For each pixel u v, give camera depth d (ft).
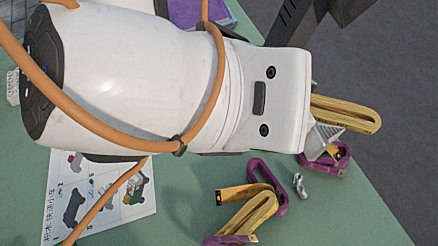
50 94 0.397
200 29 0.789
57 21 0.519
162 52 0.602
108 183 1.449
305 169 1.413
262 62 0.705
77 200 1.413
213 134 0.725
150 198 1.390
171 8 2.077
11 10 6.855
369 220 1.264
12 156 1.581
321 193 1.344
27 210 1.406
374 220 1.262
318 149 0.972
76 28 0.522
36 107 0.527
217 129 0.720
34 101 0.529
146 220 1.337
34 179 1.495
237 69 0.734
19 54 0.387
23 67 0.388
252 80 0.720
